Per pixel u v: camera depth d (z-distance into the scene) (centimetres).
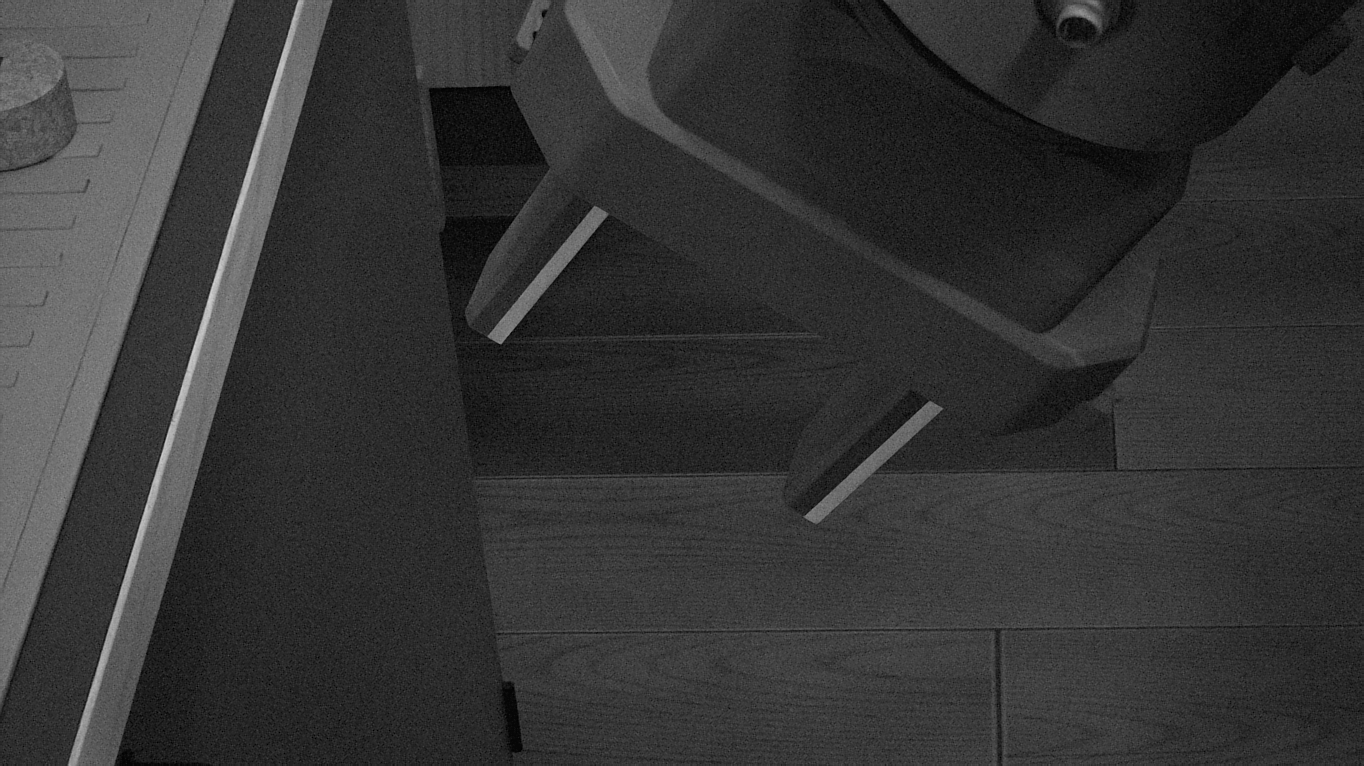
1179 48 49.1
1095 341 56.8
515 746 186.4
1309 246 241.5
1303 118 255.0
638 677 209.3
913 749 202.4
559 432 230.0
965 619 211.6
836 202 55.1
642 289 243.0
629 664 210.4
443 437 165.2
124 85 118.2
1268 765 199.2
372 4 147.9
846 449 61.0
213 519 116.0
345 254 140.7
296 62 121.8
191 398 104.9
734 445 227.5
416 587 156.8
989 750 201.9
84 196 112.7
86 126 116.3
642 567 217.9
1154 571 214.0
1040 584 213.8
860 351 57.1
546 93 56.0
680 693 207.9
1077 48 48.4
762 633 211.9
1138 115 50.4
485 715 177.4
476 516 175.5
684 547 219.2
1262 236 242.9
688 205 55.7
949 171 54.0
